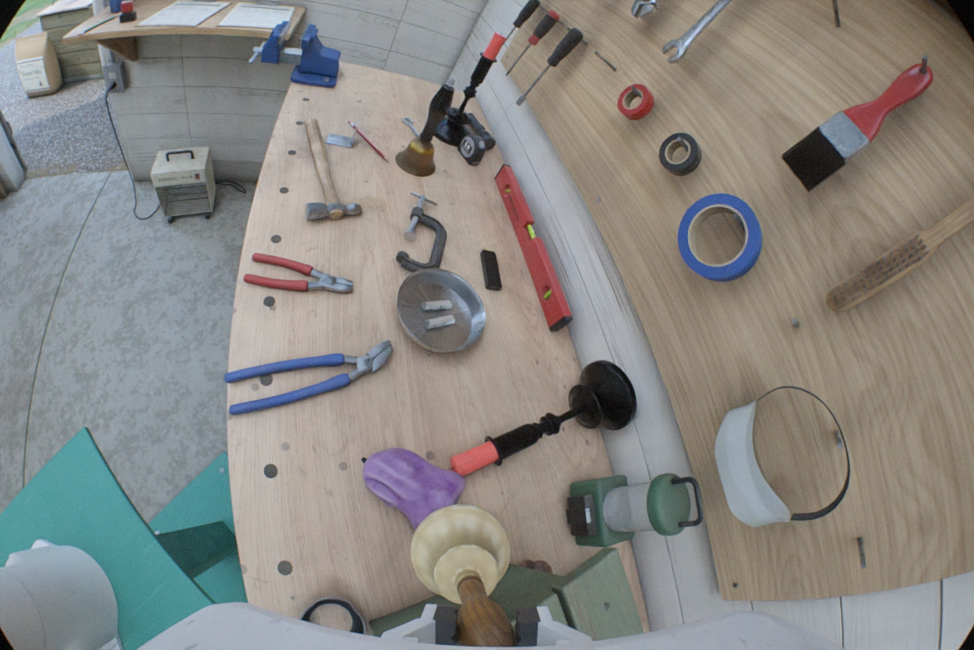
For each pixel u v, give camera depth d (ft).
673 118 1.402
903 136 0.508
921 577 0.386
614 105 1.728
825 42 0.647
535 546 1.486
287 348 1.372
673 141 1.292
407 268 1.828
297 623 0.253
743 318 1.205
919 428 0.540
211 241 4.033
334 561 1.080
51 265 2.421
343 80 2.475
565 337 2.233
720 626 0.231
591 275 2.101
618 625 0.754
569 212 2.252
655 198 1.570
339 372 1.446
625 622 0.767
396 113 2.556
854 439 0.762
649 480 1.688
